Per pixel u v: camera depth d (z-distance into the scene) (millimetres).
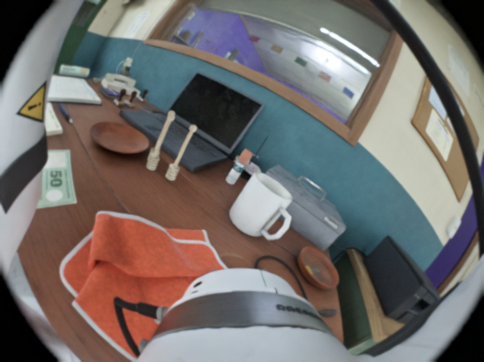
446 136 353
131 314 79
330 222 378
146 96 738
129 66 676
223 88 579
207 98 585
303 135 583
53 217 88
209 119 585
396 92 432
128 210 182
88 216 129
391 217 528
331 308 208
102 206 155
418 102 395
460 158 324
